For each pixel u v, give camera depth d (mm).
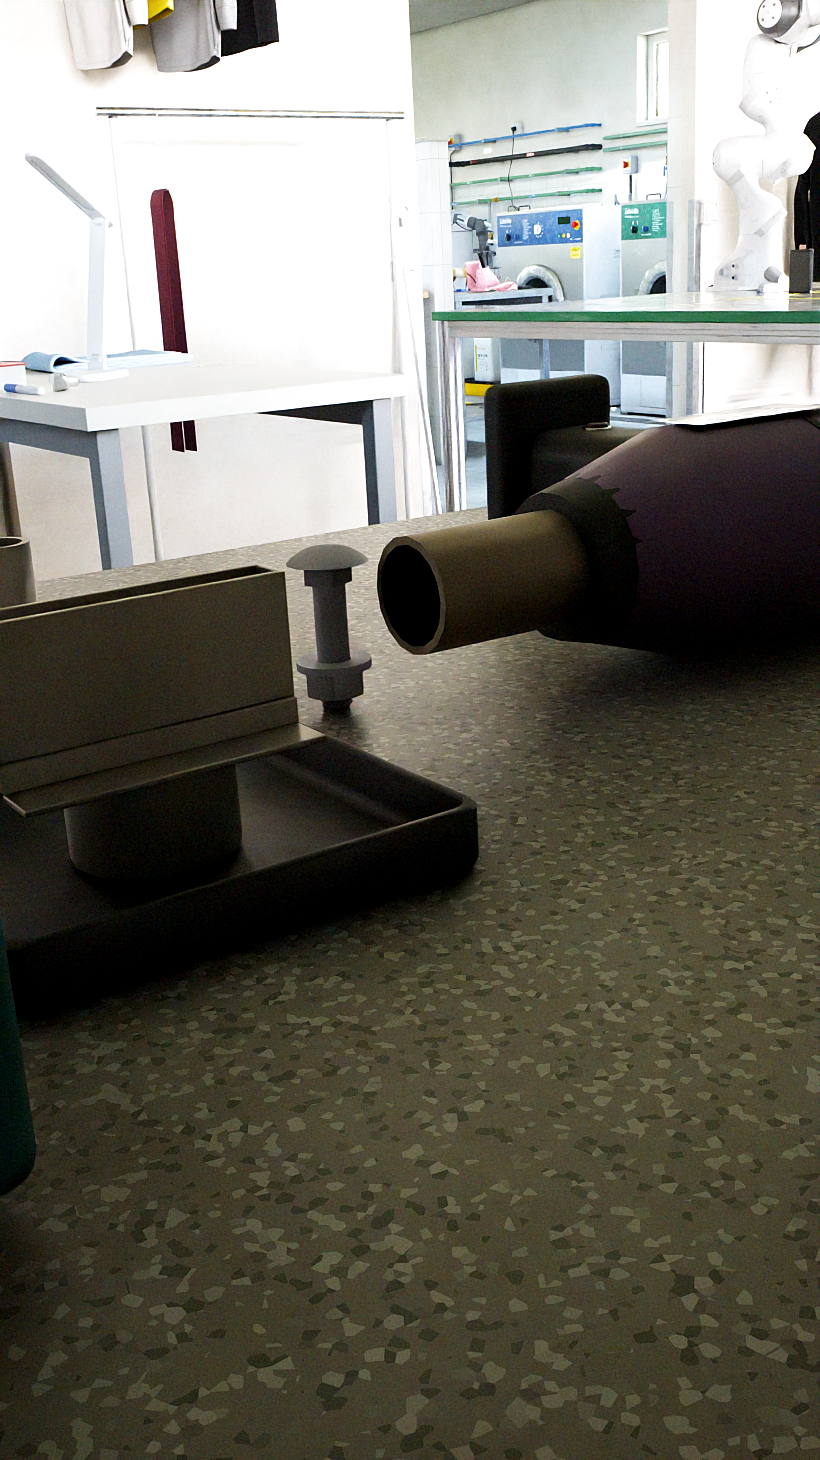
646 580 432
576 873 318
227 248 4483
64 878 322
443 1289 192
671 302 3304
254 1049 253
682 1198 208
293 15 4432
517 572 415
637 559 429
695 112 5438
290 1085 242
